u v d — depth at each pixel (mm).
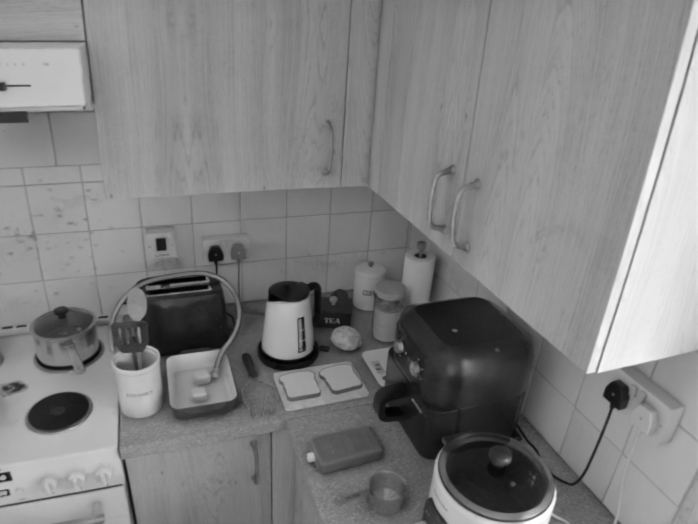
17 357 1532
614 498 1152
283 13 1244
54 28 1103
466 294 1670
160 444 1283
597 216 726
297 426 1359
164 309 1515
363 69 1365
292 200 1796
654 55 615
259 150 1365
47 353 1468
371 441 1280
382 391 1293
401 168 1293
